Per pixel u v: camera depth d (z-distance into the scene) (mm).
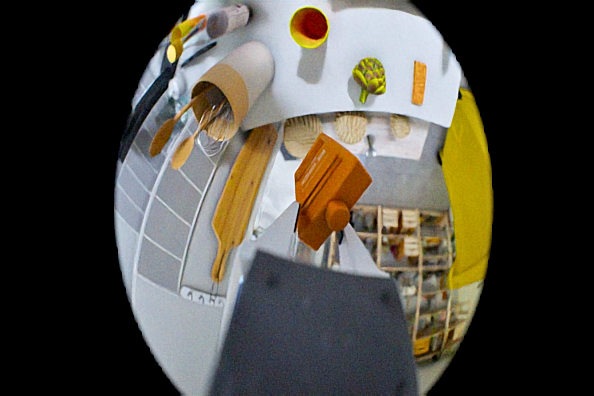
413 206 1965
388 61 231
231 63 201
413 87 241
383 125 517
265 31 244
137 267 133
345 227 131
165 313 207
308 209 148
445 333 786
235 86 213
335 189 122
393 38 172
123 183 179
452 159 680
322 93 384
